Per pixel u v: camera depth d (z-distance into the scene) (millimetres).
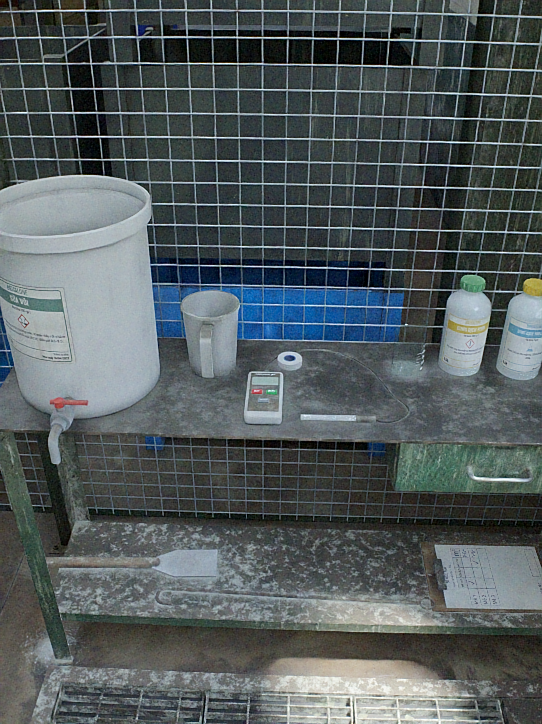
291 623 1739
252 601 1786
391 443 1511
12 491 1524
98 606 1768
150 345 1457
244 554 1915
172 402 1481
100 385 1390
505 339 1533
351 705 1761
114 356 1374
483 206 2054
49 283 1256
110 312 1324
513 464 1434
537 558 1898
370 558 1905
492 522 2102
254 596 1799
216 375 1545
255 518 2126
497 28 1705
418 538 1965
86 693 1808
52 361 1347
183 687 1798
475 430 1408
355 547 1937
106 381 1392
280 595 1791
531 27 1786
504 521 2098
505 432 1402
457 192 2082
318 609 1766
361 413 1453
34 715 1727
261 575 1856
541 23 1780
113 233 1242
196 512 2117
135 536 1966
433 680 1817
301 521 2126
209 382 1542
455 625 1726
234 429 1407
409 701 1780
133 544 1942
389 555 1914
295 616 1749
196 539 1959
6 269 1270
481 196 2038
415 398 1497
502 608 1763
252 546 1939
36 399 1423
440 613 1756
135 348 1406
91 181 1464
